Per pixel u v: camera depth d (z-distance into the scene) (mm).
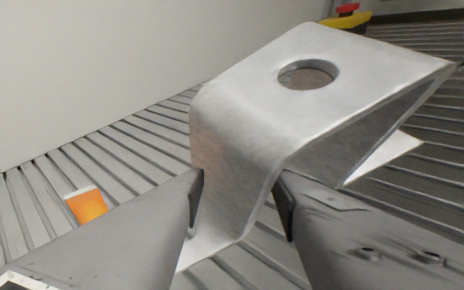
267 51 92
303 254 59
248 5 612
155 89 616
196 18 575
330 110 72
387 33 590
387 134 92
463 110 331
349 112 70
